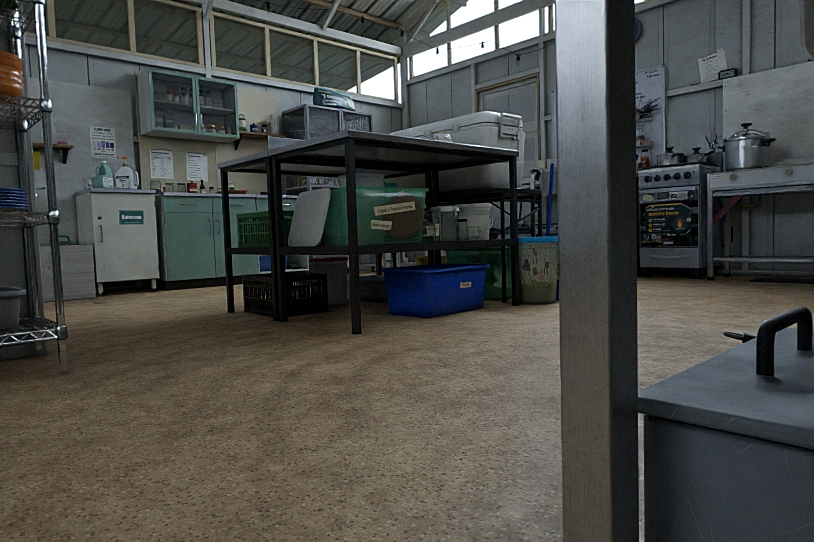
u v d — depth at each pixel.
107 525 0.881
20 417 1.455
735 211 4.859
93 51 5.128
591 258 0.362
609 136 0.349
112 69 5.283
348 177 2.487
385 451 1.146
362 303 3.688
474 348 2.137
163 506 0.938
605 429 0.362
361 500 0.936
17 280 2.228
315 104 6.409
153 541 0.829
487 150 3.091
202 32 5.806
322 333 2.582
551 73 6.070
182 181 5.683
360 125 7.266
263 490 0.986
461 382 1.656
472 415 1.354
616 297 0.359
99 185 4.766
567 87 0.366
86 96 5.086
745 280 4.378
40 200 4.866
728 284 4.126
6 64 1.861
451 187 3.755
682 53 5.089
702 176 4.559
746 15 4.659
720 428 0.361
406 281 3.012
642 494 0.926
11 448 1.232
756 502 0.352
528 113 6.340
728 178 4.328
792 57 4.490
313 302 3.332
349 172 2.480
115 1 5.793
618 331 0.362
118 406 1.525
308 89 6.671
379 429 1.277
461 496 0.939
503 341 2.255
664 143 5.190
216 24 6.382
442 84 7.224
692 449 0.378
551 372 1.739
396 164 3.464
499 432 1.233
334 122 6.321
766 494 0.348
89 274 4.631
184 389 1.679
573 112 0.364
